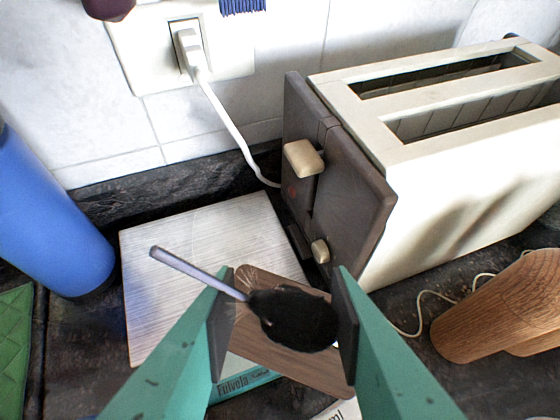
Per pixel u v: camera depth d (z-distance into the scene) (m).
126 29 0.240
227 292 0.091
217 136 0.365
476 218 0.267
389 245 0.238
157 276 0.324
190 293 0.313
